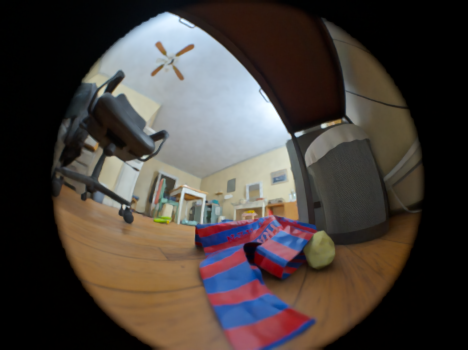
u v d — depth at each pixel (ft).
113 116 0.681
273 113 7.705
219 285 0.239
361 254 0.222
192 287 0.216
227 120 8.706
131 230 0.713
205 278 0.272
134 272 0.168
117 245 0.275
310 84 1.040
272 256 0.327
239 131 9.913
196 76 4.786
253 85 5.607
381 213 0.314
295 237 0.409
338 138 0.607
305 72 0.878
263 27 0.355
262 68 0.983
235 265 0.322
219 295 0.192
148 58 2.302
